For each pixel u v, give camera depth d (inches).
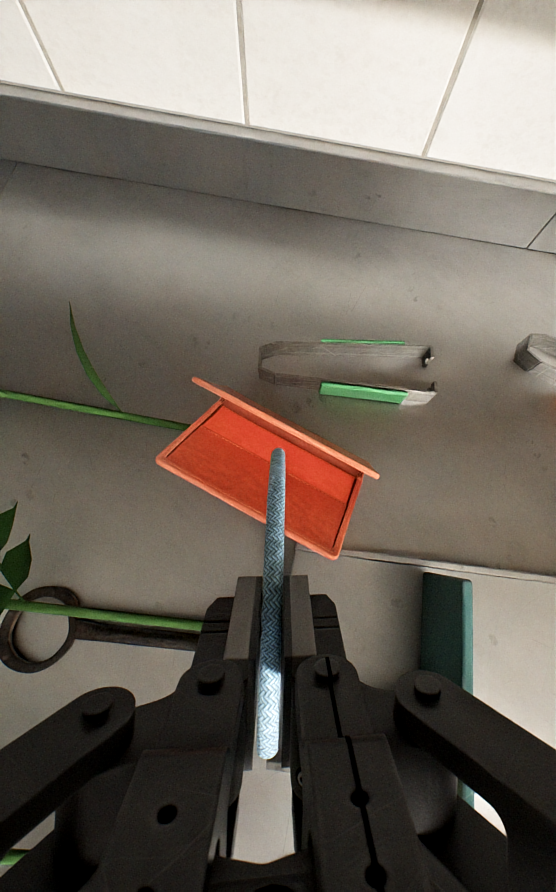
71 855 2.89
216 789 2.43
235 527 13.33
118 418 13.78
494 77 12.90
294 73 13.49
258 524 13.44
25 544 11.97
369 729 3.09
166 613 12.30
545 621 12.02
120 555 12.72
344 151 15.49
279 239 17.51
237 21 12.37
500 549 13.94
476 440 15.23
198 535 13.14
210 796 2.40
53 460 13.49
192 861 2.10
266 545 5.23
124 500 13.28
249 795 11.03
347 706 3.27
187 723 3.09
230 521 13.38
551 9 11.20
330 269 17.23
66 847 2.90
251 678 3.79
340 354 15.70
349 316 16.53
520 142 14.74
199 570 12.79
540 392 16.20
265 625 4.85
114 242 16.63
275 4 11.82
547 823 2.55
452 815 3.24
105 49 13.49
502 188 15.88
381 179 16.16
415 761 3.19
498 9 11.33
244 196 17.78
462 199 16.58
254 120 15.16
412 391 14.60
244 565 12.97
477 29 11.81
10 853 9.73
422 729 3.16
